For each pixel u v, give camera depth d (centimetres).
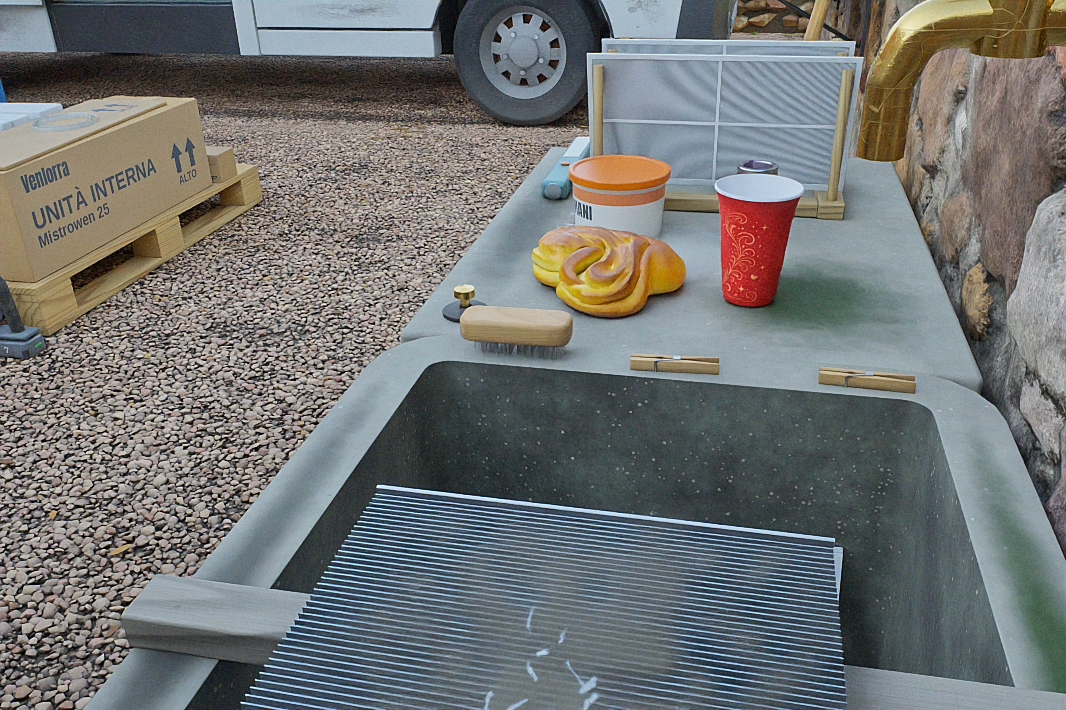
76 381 225.2
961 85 100.8
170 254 297.6
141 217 285.6
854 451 73.7
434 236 311.5
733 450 76.1
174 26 462.5
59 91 553.4
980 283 88.2
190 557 165.0
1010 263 77.0
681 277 89.1
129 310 262.9
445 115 476.4
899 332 81.9
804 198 110.5
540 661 40.3
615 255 88.0
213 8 453.8
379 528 49.5
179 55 669.0
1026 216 73.4
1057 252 62.2
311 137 439.6
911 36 42.2
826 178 111.5
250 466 190.0
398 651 41.3
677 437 76.8
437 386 79.0
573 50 425.4
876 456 73.5
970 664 53.6
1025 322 67.4
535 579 45.4
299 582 57.0
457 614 43.6
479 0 424.5
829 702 38.2
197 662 48.2
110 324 254.6
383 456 69.3
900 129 44.3
